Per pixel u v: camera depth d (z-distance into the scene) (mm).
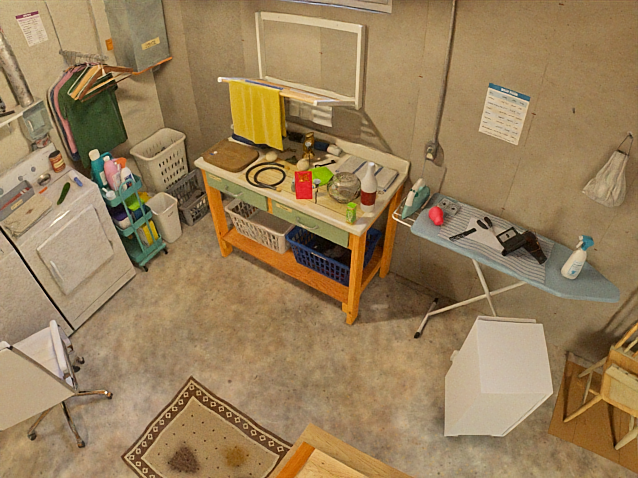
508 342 1766
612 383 1762
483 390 1598
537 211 2003
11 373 1372
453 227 2034
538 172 1868
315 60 2227
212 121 3097
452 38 1707
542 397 1610
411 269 2864
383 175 2315
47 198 2232
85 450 1929
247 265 3049
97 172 2565
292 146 2578
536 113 1691
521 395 1605
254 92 2052
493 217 2089
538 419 2091
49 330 1992
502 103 1768
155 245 2996
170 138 3496
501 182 2039
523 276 1788
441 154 2159
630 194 1594
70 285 2336
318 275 2701
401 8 1746
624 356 1874
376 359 2479
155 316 2696
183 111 3231
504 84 1702
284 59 2341
